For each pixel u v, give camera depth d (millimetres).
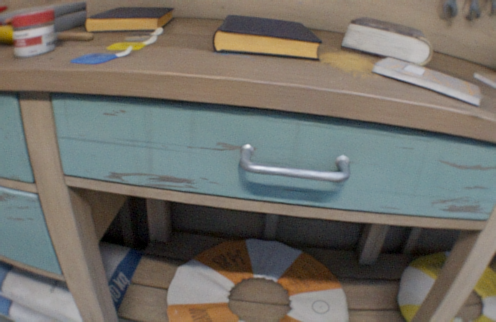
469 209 408
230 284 936
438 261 1044
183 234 1131
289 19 809
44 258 538
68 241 512
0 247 548
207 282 931
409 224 433
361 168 397
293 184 416
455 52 787
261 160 405
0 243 542
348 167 377
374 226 984
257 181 419
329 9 786
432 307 536
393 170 394
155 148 411
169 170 424
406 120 351
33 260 546
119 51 444
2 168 455
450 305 508
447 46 784
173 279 942
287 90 351
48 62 389
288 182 415
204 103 384
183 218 1209
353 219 436
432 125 350
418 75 413
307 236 1194
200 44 507
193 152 409
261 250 1068
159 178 431
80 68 362
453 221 424
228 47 457
